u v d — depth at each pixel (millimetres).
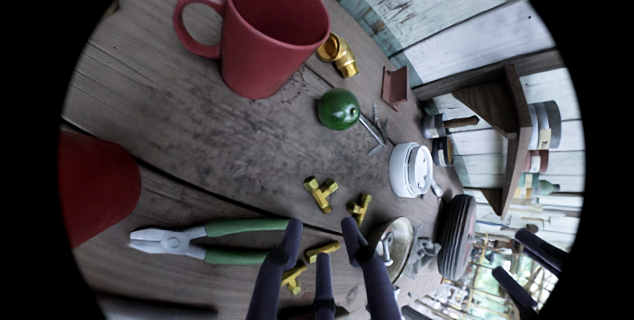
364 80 274
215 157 147
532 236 76
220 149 150
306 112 206
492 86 247
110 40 78
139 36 94
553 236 884
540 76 178
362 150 265
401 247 308
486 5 147
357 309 265
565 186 352
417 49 289
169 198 121
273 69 112
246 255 150
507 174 394
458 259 383
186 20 119
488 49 207
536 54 150
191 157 134
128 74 94
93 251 74
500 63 208
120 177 75
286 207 190
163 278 109
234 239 154
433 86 346
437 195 448
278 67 110
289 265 93
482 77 255
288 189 192
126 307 74
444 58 276
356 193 256
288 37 148
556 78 157
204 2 68
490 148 444
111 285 78
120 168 77
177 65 121
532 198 430
